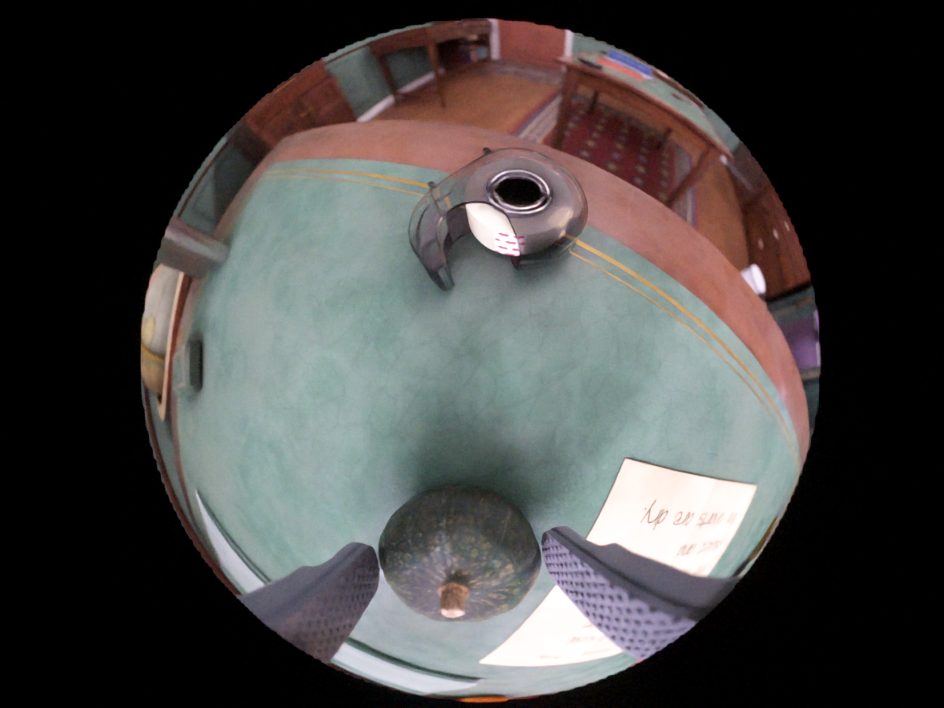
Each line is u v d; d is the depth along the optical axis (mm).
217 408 124
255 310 127
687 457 101
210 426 124
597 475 105
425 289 118
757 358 101
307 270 125
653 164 1049
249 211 142
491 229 96
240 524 114
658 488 100
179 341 142
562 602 96
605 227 116
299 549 109
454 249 119
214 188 489
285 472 115
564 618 93
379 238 123
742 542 80
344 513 110
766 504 81
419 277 119
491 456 109
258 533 112
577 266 114
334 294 122
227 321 130
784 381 94
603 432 106
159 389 169
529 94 1178
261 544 111
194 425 127
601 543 99
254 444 118
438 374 114
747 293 105
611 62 275
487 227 97
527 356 112
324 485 113
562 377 110
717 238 979
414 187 125
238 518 115
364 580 56
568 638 89
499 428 110
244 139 340
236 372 124
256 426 119
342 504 111
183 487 128
